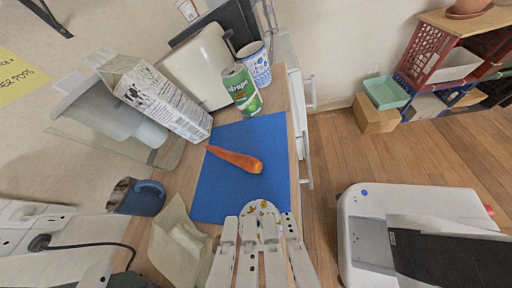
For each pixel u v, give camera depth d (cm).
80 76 20.6
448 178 69.2
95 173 29.8
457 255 18.9
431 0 58.7
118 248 28.5
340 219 58.3
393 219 34.5
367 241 57.3
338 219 62.5
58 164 24.3
